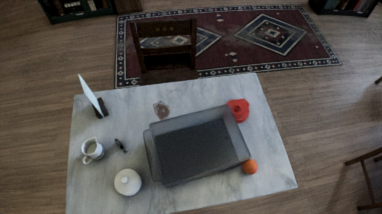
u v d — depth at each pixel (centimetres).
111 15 229.4
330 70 201.1
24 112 168.4
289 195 144.0
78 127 86.8
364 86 193.8
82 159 73.0
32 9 238.2
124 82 184.9
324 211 138.5
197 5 241.1
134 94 95.4
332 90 189.2
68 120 166.3
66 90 180.0
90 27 219.5
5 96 175.6
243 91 98.0
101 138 84.9
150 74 133.3
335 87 191.1
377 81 193.6
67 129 162.6
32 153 151.9
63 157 151.7
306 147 161.5
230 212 138.2
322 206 140.2
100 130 86.5
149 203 73.9
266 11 240.5
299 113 176.0
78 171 78.2
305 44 216.4
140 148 83.5
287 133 166.8
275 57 204.9
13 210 130.8
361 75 200.7
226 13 234.9
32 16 231.0
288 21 233.7
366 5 233.5
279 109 177.2
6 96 175.6
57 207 134.8
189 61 141.2
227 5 243.2
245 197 75.8
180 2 243.0
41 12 234.2
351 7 242.4
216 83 99.7
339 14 247.7
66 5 206.6
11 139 156.3
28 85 181.8
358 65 207.3
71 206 72.0
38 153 152.1
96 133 85.8
